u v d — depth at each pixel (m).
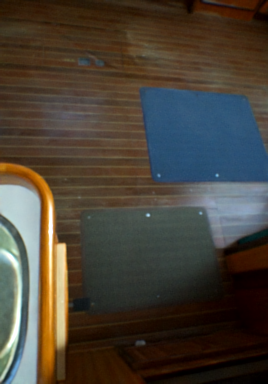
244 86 1.983
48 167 1.402
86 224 1.320
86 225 1.318
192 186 1.538
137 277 1.269
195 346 0.901
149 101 1.723
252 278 1.193
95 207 1.368
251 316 1.213
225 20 2.281
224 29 2.224
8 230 0.380
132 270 1.277
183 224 1.427
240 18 2.321
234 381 0.641
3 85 1.549
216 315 1.276
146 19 2.063
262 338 0.907
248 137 1.778
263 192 1.626
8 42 1.687
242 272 1.265
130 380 0.659
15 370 0.318
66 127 1.522
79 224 1.316
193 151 1.635
